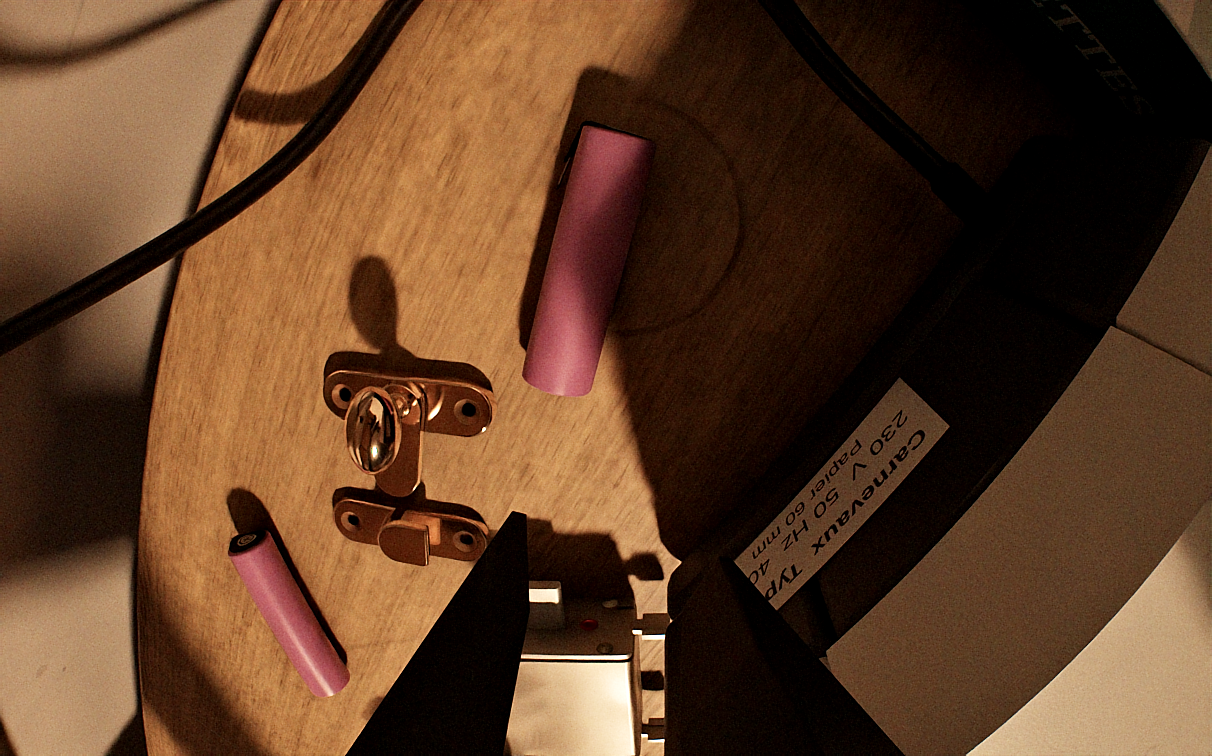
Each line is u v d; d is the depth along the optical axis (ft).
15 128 0.376
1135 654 0.186
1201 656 0.176
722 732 0.197
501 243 0.566
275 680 0.761
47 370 0.598
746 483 0.626
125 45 0.482
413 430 0.592
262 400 0.626
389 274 0.579
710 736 0.203
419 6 0.500
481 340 0.594
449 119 0.534
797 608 0.402
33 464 0.615
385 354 0.603
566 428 0.617
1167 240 0.258
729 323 0.579
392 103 0.530
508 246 0.567
